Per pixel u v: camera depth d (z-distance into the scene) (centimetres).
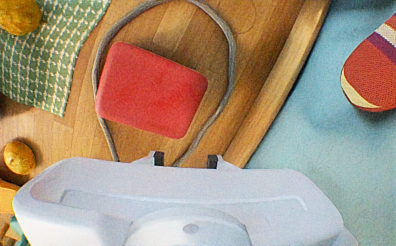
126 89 17.4
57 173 8.0
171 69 17.7
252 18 24.8
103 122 24.6
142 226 5.5
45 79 20.0
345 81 12.4
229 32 24.0
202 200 8.4
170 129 20.8
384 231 8.7
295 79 24.9
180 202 8.3
